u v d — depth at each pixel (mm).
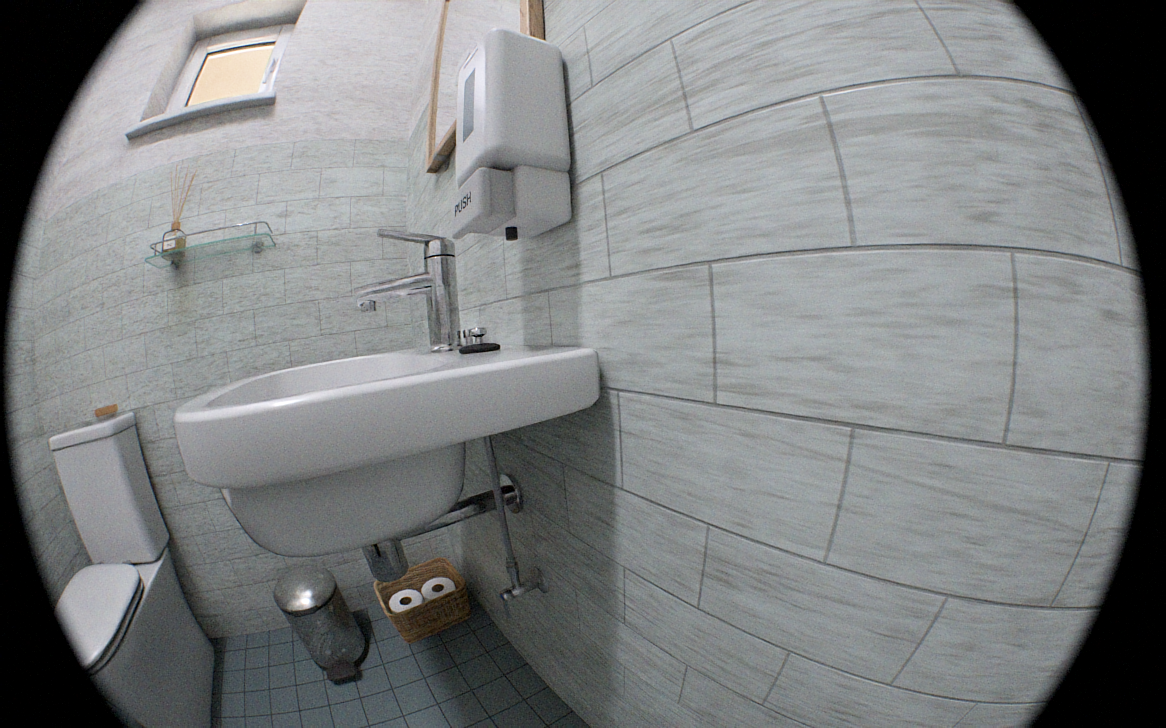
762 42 141
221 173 519
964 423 104
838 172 140
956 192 87
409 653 724
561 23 279
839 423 168
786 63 137
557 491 432
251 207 612
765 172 176
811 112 139
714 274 222
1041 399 60
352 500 208
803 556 189
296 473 161
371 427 191
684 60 191
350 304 848
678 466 273
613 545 358
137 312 400
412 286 410
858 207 137
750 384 214
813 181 154
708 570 258
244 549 636
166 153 353
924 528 121
